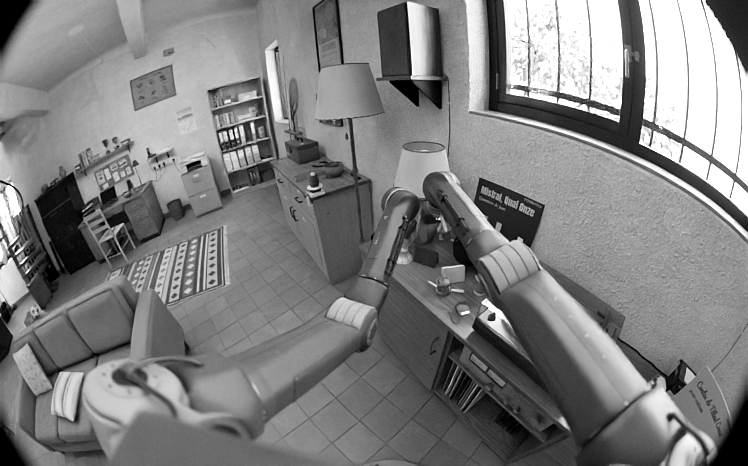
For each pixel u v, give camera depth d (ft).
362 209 6.193
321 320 1.408
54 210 6.050
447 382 3.414
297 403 4.159
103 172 8.372
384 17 2.618
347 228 6.207
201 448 0.220
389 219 2.092
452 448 3.216
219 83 10.366
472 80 2.809
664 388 0.766
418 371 3.744
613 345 0.579
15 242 3.284
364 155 5.794
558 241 2.558
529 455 1.858
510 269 1.206
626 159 1.512
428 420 3.739
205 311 6.184
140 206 8.987
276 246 8.637
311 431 3.681
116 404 0.310
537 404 1.664
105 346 3.060
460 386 3.036
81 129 6.496
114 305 3.156
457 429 3.502
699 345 0.791
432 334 2.962
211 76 9.930
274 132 12.864
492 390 2.441
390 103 4.304
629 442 0.245
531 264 1.171
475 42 2.532
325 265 6.425
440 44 2.767
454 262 3.433
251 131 11.884
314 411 4.025
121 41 5.476
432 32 2.617
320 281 7.050
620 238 1.805
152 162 10.107
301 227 7.253
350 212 6.041
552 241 2.636
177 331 4.520
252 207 11.523
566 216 2.368
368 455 3.283
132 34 4.386
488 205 3.285
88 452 1.682
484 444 3.151
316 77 6.352
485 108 3.172
